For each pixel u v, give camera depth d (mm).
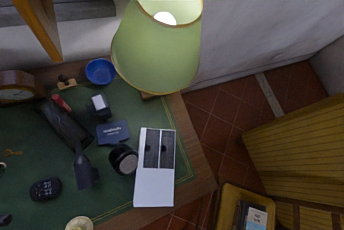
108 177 641
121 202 629
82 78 723
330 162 908
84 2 532
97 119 691
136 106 746
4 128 605
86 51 732
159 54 413
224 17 864
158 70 450
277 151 1200
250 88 1922
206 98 1744
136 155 606
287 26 1217
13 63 651
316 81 2227
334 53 2033
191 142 761
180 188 694
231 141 1676
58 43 340
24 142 608
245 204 987
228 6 800
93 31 651
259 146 1344
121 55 465
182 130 767
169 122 762
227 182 1096
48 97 655
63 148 632
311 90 2156
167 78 477
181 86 533
